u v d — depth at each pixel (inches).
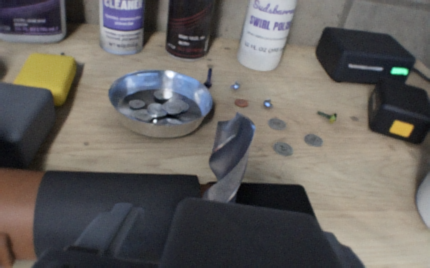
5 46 21.72
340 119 21.06
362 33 25.83
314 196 15.87
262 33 22.73
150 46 24.54
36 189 10.20
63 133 16.55
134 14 21.87
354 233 14.60
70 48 22.67
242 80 22.87
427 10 28.44
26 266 11.42
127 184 10.78
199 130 18.24
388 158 18.84
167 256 2.39
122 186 10.69
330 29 25.48
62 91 17.53
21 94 15.15
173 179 11.28
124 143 16.65
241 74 23.46
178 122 17.86
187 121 18.03
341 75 23.96
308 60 26.64
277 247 2.68
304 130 19.65
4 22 21.17
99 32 24.99
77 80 20.04
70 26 25.05
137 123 16.20
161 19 26.53
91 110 18.17
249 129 7.38
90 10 25.63
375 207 15.92
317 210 15.26
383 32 29.13
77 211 10.06
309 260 2.56
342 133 19.97
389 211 15.85
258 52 23.46
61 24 22.40
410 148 19.86
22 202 9.91
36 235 9.83
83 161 15.39
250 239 2.74
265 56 23.58
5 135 13.26
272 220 3.13
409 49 30.31
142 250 10.49
